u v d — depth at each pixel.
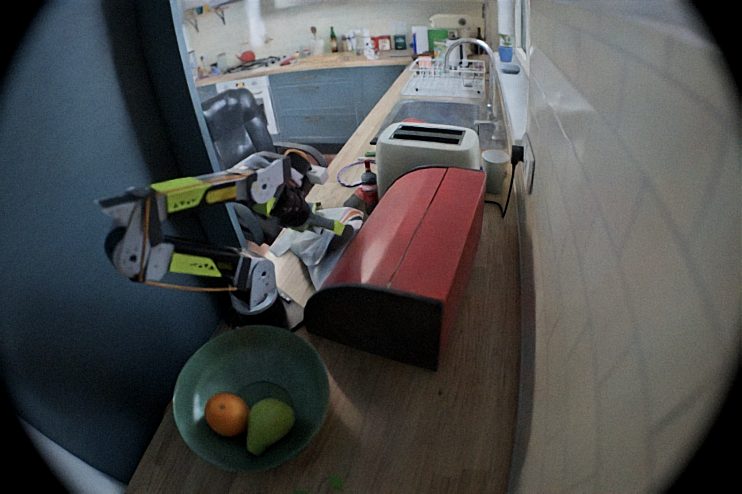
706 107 0.104
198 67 3.244
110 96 0.475
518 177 0.931
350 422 0.521
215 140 1.678
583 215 0.336
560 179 0.449
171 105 0.586
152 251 0.425
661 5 0.134
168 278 0.683
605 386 0.209
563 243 0.413
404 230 0.609
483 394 0.531
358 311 0.556
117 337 0.538
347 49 3.089
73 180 0.430
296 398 0.544
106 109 0.473
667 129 0.151
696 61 0.105
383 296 0.506
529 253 0.669
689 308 0.120
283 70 2.834
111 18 0.420
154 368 0.632
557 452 0.267
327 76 2.827
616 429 0.167
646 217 0.186
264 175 0.560
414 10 2.754
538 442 0.342
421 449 0.470
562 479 0.227
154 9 0.459
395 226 0.625
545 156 0.560
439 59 1.903
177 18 0.477
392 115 1.536
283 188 0.625
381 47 2.938
